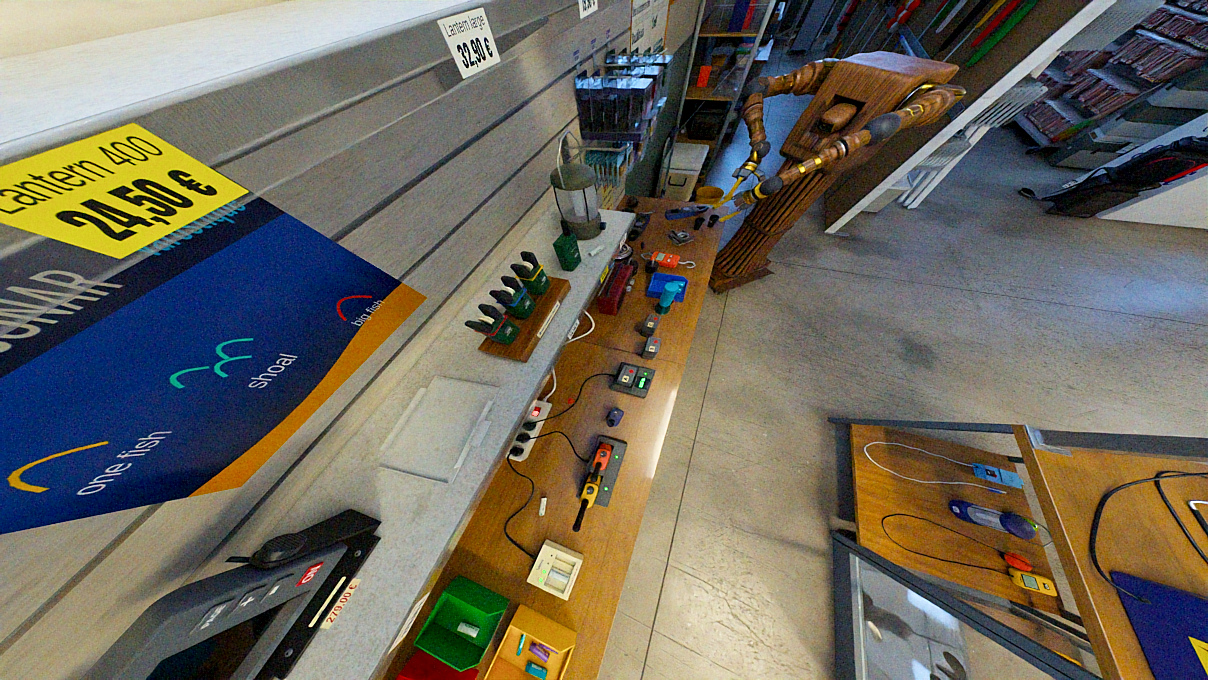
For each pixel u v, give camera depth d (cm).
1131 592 58.2
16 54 14.2
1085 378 157.4
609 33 68.0
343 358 35.5
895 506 117.3
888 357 170.4
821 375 166.2
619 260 110.1
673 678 103.7
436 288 45.9
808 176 115.3
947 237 225.5
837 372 166.7
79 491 20.6
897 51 231.5
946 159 166.7
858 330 181.9
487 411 41.6
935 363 166.7
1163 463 72.2
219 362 25.1
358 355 37.3
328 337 32.9
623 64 65.3
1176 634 52.6
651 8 90.5
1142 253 206.0
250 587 23.1
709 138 220.4
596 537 62.2
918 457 127.0
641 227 117.0
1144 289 188.4
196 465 26.1
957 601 78.5
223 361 25.3
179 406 23.8
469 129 40.8
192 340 23.1
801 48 494.2
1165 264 199.3
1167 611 54.1
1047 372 160.3
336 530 31.0
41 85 10.4
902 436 132.2
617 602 56.2
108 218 8.4
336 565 32.2
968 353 169.2
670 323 93.3
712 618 111.9
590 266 58.3
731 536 126.1
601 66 66.8
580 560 58.2
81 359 18.8
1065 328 175.2
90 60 12.5
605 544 61.5
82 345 18.7
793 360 172.4
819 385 162.8
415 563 32.4
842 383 162.8
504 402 42.7
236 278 24.2
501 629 54.9
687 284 98.9
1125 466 72.3
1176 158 181.2
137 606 25.9
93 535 22.0
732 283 193.9
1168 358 161.3
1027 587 100.3
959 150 160.6
